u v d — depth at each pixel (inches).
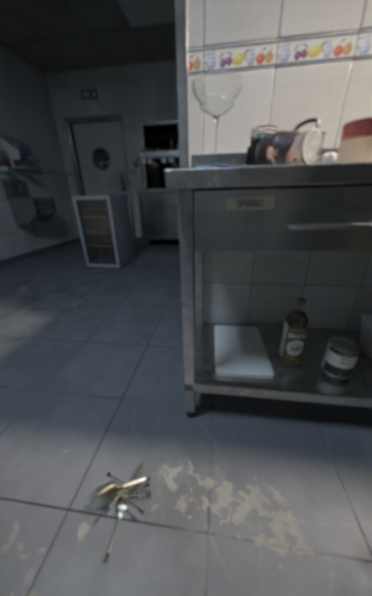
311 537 23.77
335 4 28.78
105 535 24.27
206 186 20.40
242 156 36.12
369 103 32.26
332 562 22.11
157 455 31.66
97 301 79.60
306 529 24.34
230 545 23.36
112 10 100.81
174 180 20.53
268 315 48.45
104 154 413.89
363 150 19.48
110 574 21.74
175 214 153.13
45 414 38.13
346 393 31.29
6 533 24.58
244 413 37.44
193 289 27.00
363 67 30.83
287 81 32.45
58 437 34.38
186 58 32.77
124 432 34.88
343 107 32.83
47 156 154.35
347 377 33.87
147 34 116.18
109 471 29.62
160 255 140.41
